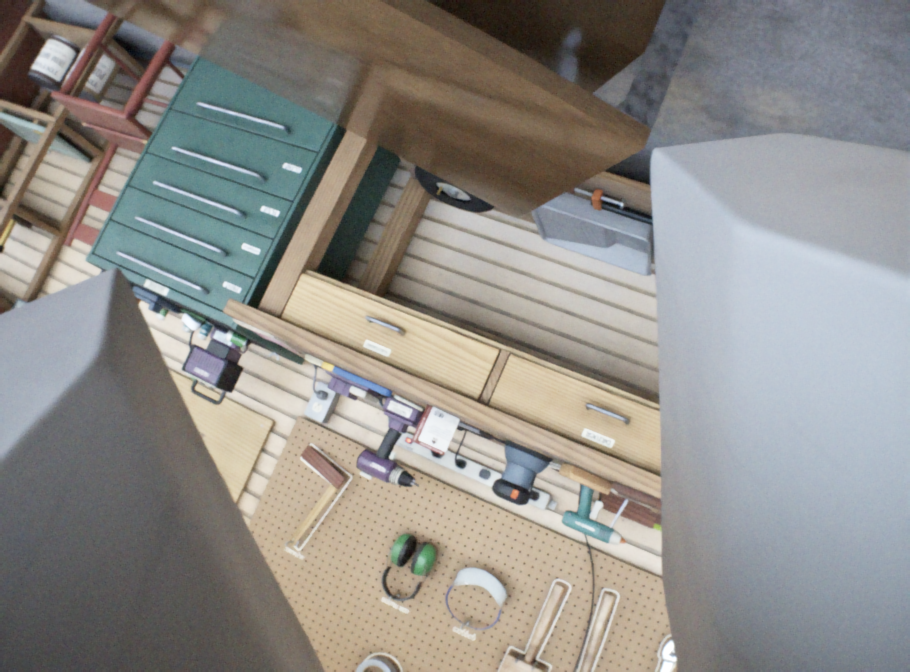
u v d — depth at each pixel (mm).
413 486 2298
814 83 1515
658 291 71
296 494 2376
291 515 2361
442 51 1160
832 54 1402
